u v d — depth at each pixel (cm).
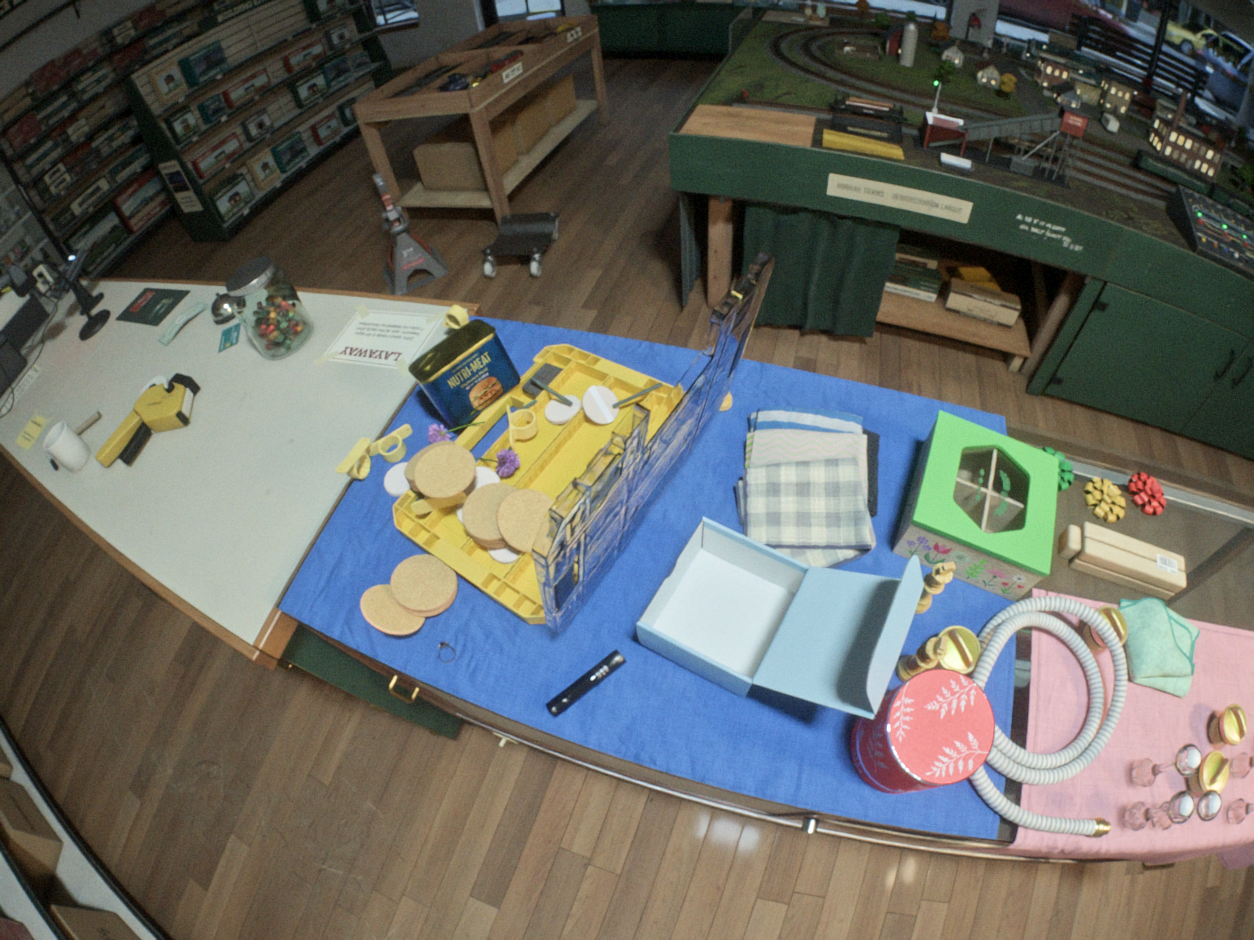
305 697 146.8
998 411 185.4
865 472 62.5
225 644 158.1
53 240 281.5
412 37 541.5
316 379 91.6
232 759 134.6
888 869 107.2
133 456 84.3
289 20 329.5
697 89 400.3
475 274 262.4
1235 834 29.7
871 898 103.5
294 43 344.6
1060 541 55.9
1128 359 154.5
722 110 173.7
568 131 321.3
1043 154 144.5
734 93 185.7
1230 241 110.9
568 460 71.4
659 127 353.1
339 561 65.9
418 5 504.6
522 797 128.3
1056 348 167.8
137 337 112.5
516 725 85.2
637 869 115.4
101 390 101.7
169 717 142.1
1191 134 145.8
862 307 193.1
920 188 145.9
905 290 206.2
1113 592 138.3
